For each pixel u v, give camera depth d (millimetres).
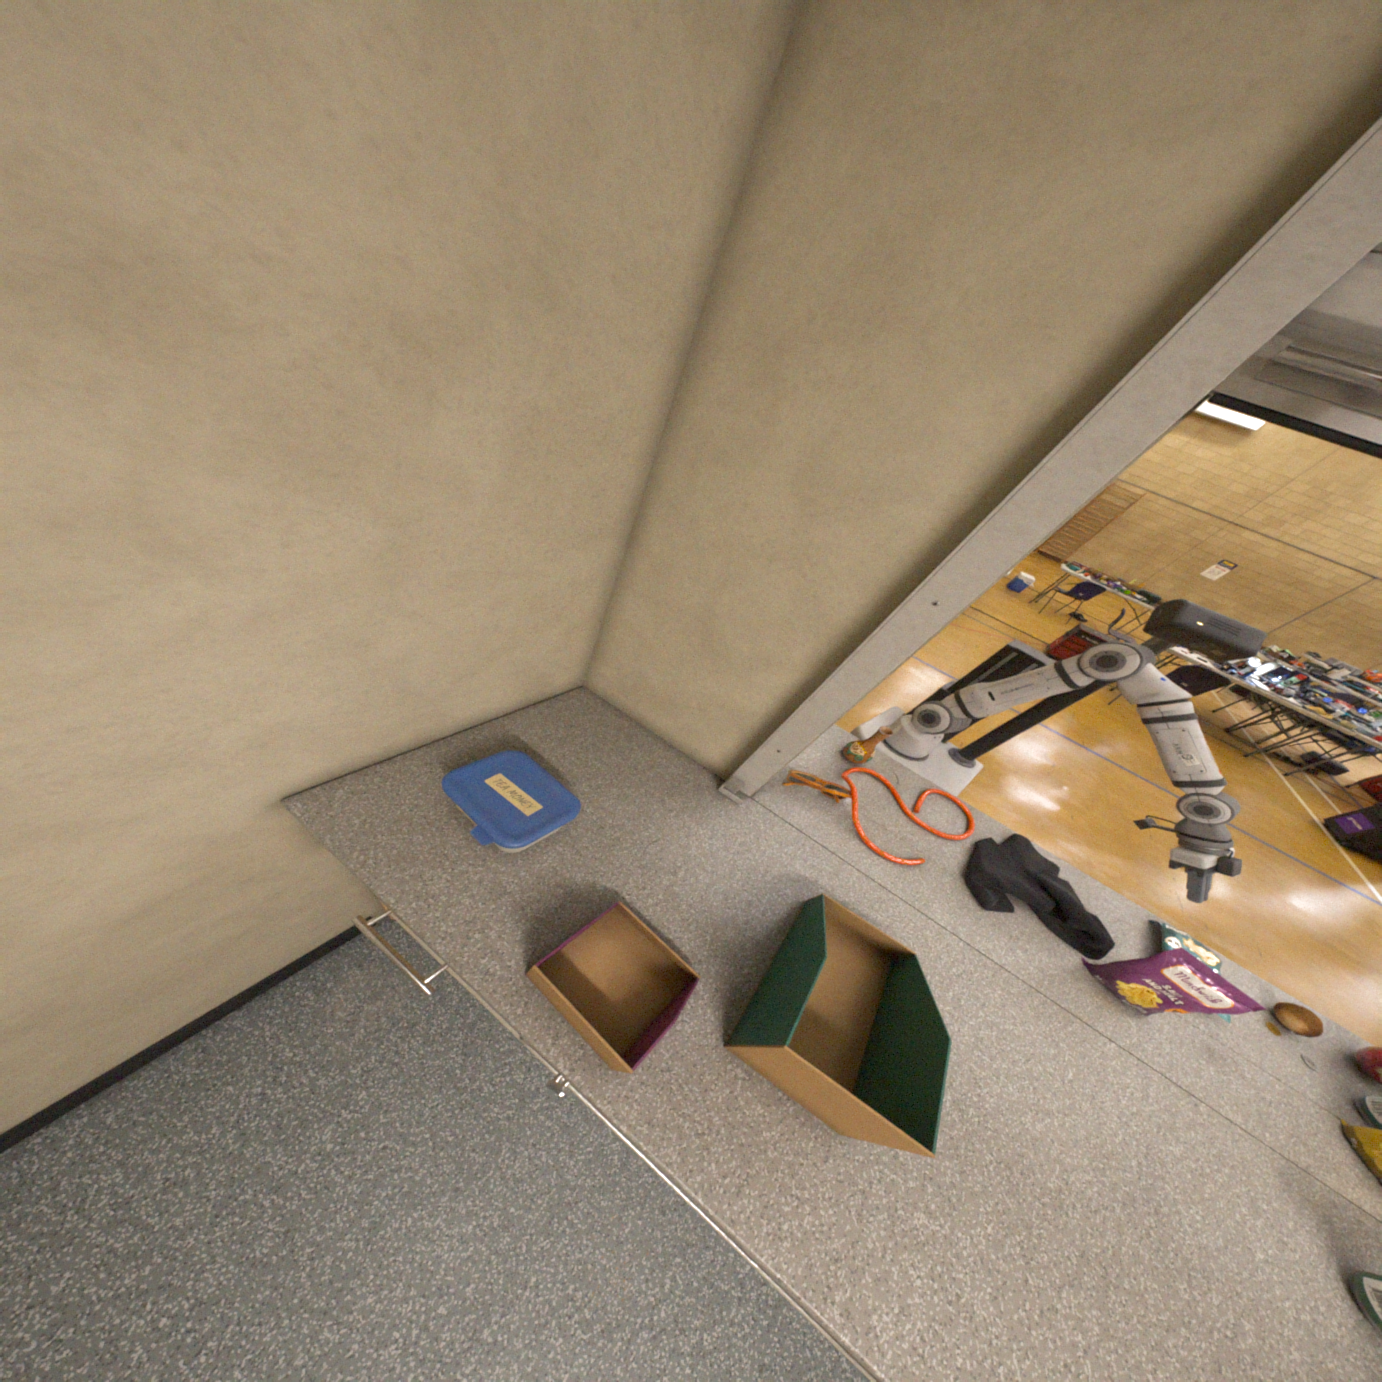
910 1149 400
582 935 552
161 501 289
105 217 205
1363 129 241
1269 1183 585
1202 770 781
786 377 444
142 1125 813
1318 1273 524
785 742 663
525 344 366
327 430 320
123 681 351
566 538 569
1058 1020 673
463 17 230
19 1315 655
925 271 356
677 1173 421
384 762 651
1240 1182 575
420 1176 868
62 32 172
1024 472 387
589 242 342
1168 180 279
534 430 428
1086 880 952
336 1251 777
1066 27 271
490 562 514
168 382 254
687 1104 462
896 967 637
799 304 409
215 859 574
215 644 377
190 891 588
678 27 287
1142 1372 416
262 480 316
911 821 921
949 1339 395
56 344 221
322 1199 813
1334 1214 581
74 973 556
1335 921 2665
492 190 285
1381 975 2388
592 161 307
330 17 206
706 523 577
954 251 342
